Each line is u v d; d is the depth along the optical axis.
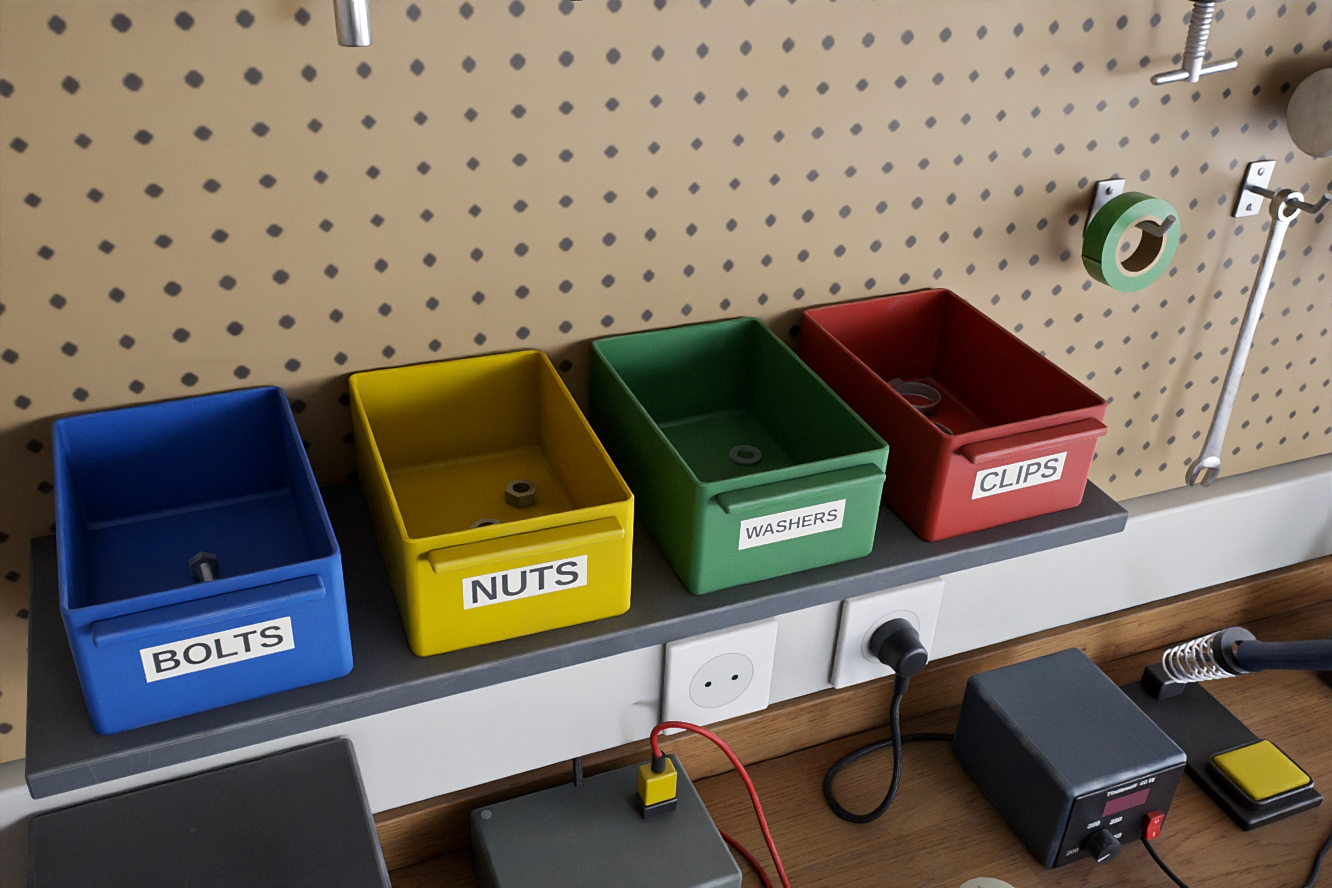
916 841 0.950
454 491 0.696
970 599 0.958
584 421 0.640
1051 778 0.898
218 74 0.570
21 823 0.715
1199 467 0.950
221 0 0.555
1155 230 0.785
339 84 0.593
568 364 0.725
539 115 0.640
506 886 0.825
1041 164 0.789
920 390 0.814
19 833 0.718
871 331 0.796
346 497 0.692
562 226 0.677
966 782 1.003
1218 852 0.958
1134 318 0.897
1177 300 0.905
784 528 0.632
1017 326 0.855
